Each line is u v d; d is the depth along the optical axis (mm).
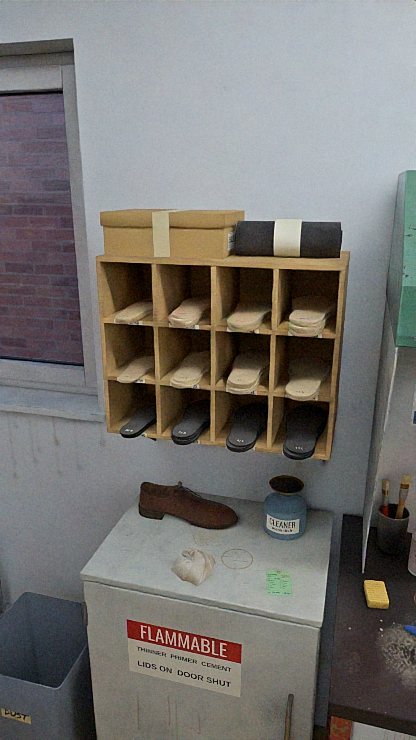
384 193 1345
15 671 1838
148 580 1343
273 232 1244
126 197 1523
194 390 1624
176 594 1306
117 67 1421
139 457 1785
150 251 1285
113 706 1490
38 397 1887
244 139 1393
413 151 1300
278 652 1278
